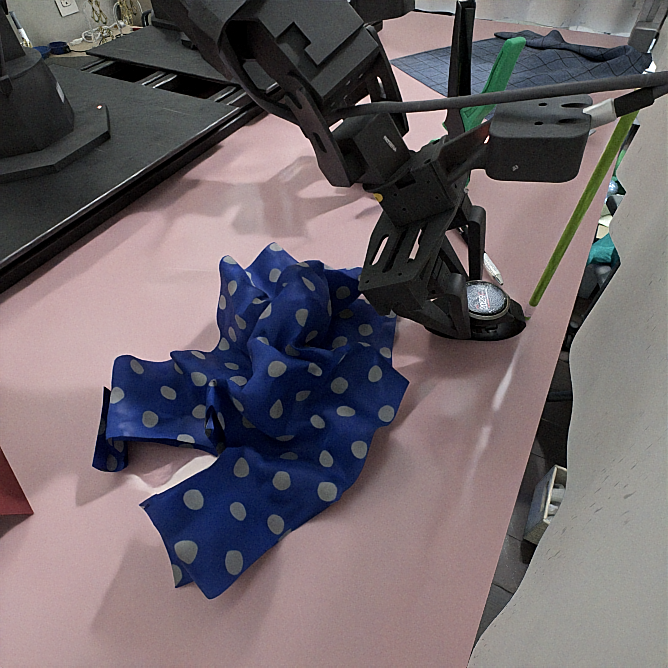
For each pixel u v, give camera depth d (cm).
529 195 50.4
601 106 21.1
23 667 23.6
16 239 40.5
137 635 24.4
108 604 25.4
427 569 26.0
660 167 37.7
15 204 44.3
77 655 23.9
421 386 34.3
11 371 36.5
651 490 14.7
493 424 32.0
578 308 160.6
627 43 80.2
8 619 25.1
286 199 51.5
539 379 34.3
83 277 43.8
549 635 14.5
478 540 27.0
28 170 47.1
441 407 33.0
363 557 26.6
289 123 64.0
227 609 25.1
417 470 29.9
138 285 42.8
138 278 43.4
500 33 83.3
